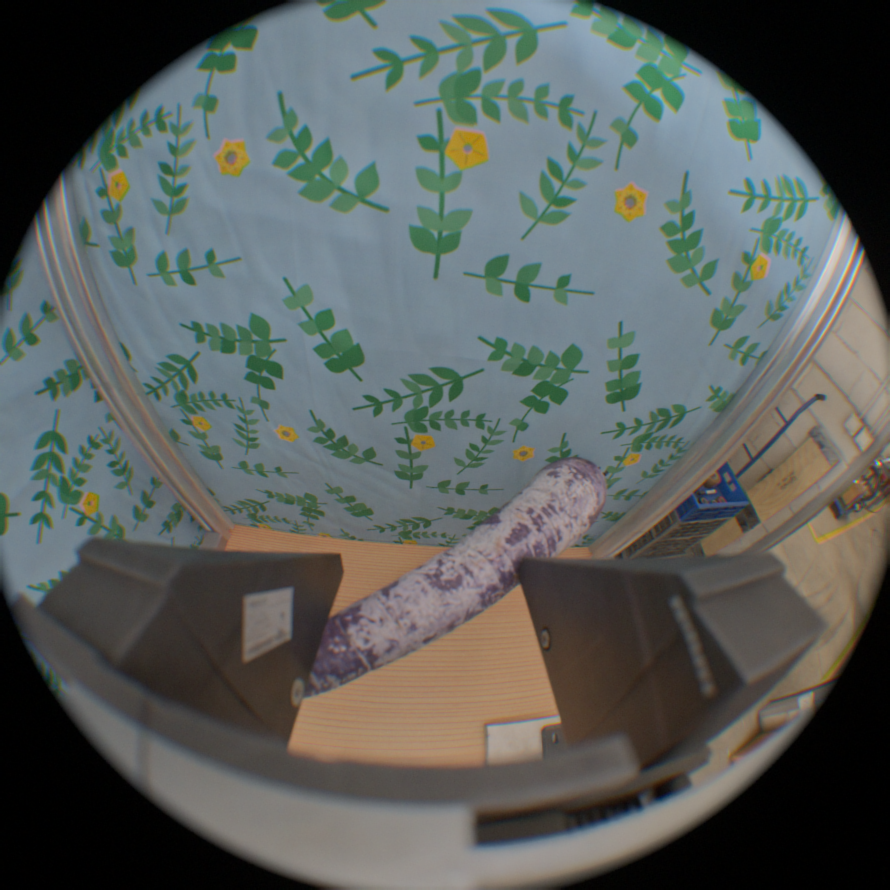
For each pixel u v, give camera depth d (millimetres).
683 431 268
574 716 58
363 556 423
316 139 108
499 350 208
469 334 199
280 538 419
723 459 257
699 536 1211
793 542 1586
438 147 116
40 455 122
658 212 130
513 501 153
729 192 108
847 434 714
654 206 128
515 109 100
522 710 305
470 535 137
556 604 82
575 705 59
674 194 120
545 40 69
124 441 223
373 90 92
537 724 283
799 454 964
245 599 51
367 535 424
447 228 149
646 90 79
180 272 151
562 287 172
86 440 173
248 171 115
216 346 197
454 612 107
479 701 311
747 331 178
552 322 191
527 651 358
